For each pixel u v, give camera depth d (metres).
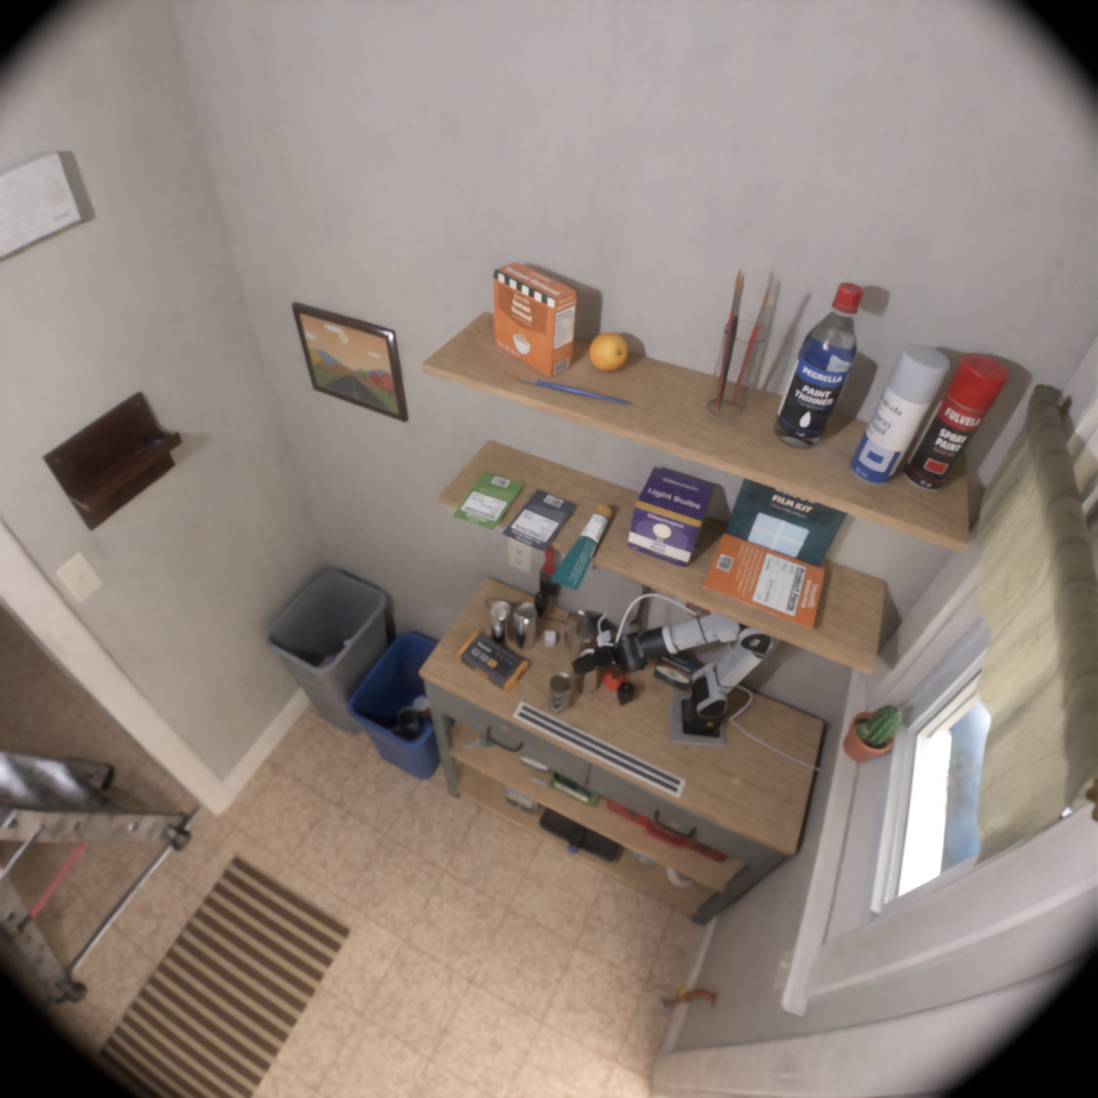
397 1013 1.717
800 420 0.891
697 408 0.992
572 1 0.783
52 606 1.274
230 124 1.180
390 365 1.405
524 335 1.035
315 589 2.152
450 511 1.690
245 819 2.105
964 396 0.762
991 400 0.753
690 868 1.673
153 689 1.660
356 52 0.966
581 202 0.973
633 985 1.793
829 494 0.857
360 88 1.008
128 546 1.442
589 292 1.071
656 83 0.809
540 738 1.481
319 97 1.053
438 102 0.967
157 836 1.920
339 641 2.384
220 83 1.123
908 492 0.866
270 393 1.714
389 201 1.137
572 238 1.021
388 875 2.004
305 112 1.087
